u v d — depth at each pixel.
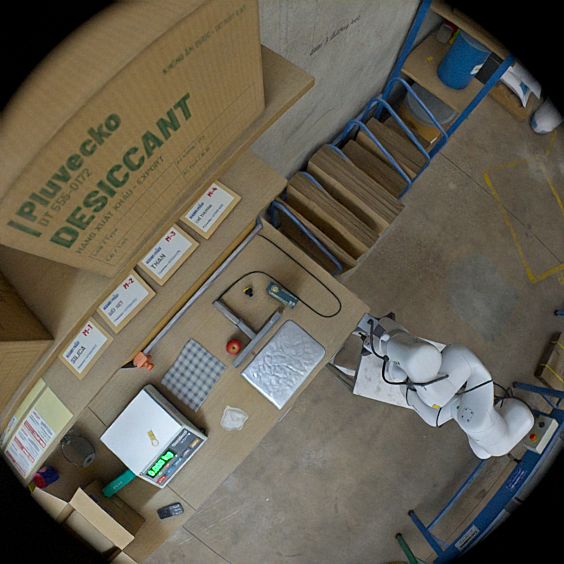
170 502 1.175
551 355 2.020
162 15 0.192
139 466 1.099
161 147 0.282
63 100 0.181
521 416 0.568
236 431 1.226
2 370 0.289
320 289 1.319
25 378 0.340
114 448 1.109
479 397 0.570
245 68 0.298
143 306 0.730
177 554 1.873
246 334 1.288
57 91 0.182
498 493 1.428
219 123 0.332
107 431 1.119
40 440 0.679
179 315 1.049
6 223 0.188
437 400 0.530
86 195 0.241
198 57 0.236
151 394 1.157
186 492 1.184
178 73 0.232
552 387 1.987
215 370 1.261
